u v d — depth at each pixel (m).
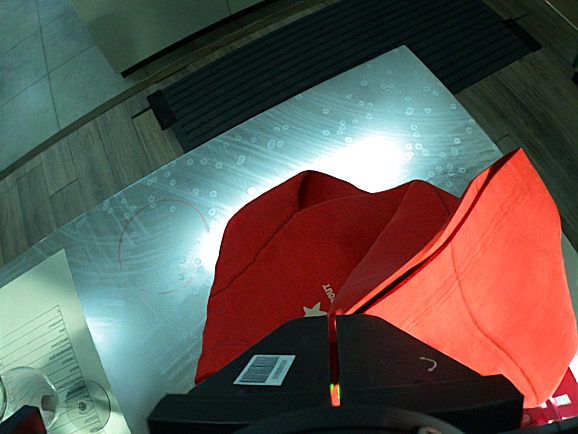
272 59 1.505
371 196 0.306
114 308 0.312
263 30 1.582
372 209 0.296
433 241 0.180
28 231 1.375
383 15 1.534
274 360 0.118
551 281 0.217
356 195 0.316
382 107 0.350
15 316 0.319
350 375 0.104
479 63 1.394
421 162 0.326
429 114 0.342
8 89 1.706
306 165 0.338
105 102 1.548
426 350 0.115
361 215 0.288
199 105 1.466
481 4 1.513
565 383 0.204
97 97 1.570
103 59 1.657
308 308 0.258
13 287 0.330
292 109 0.360
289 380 0.105
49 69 1.700
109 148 1.459
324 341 0.130
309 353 0.121
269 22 1.593
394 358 0.112
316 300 0.260
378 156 0.333
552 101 1.304
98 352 0.300
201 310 0.303
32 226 1.381
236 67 1.514
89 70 1.644
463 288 0.199
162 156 1.410
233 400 0.083
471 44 1.431
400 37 1.479
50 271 0.331
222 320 0.279
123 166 1.418
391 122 0.343
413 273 0.179
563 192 1.174
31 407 0.086
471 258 0.204
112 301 0.314
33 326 0.314
